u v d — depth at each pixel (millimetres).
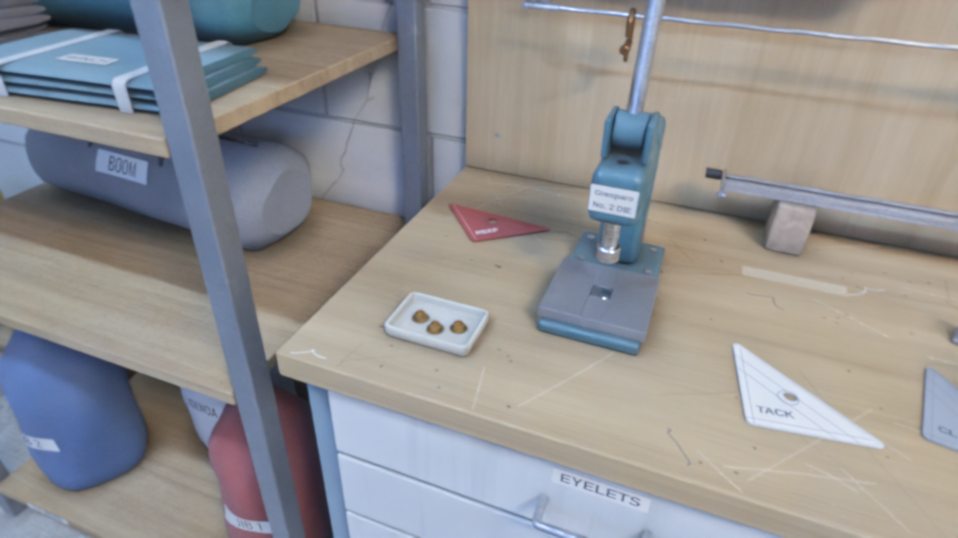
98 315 949
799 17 816
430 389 640
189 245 1129
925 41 779
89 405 1271
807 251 899
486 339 711
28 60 716
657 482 567
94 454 1330
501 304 768
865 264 873
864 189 894
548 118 1016
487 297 780
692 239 919
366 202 1278
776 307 779
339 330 717
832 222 934
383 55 989
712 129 929
